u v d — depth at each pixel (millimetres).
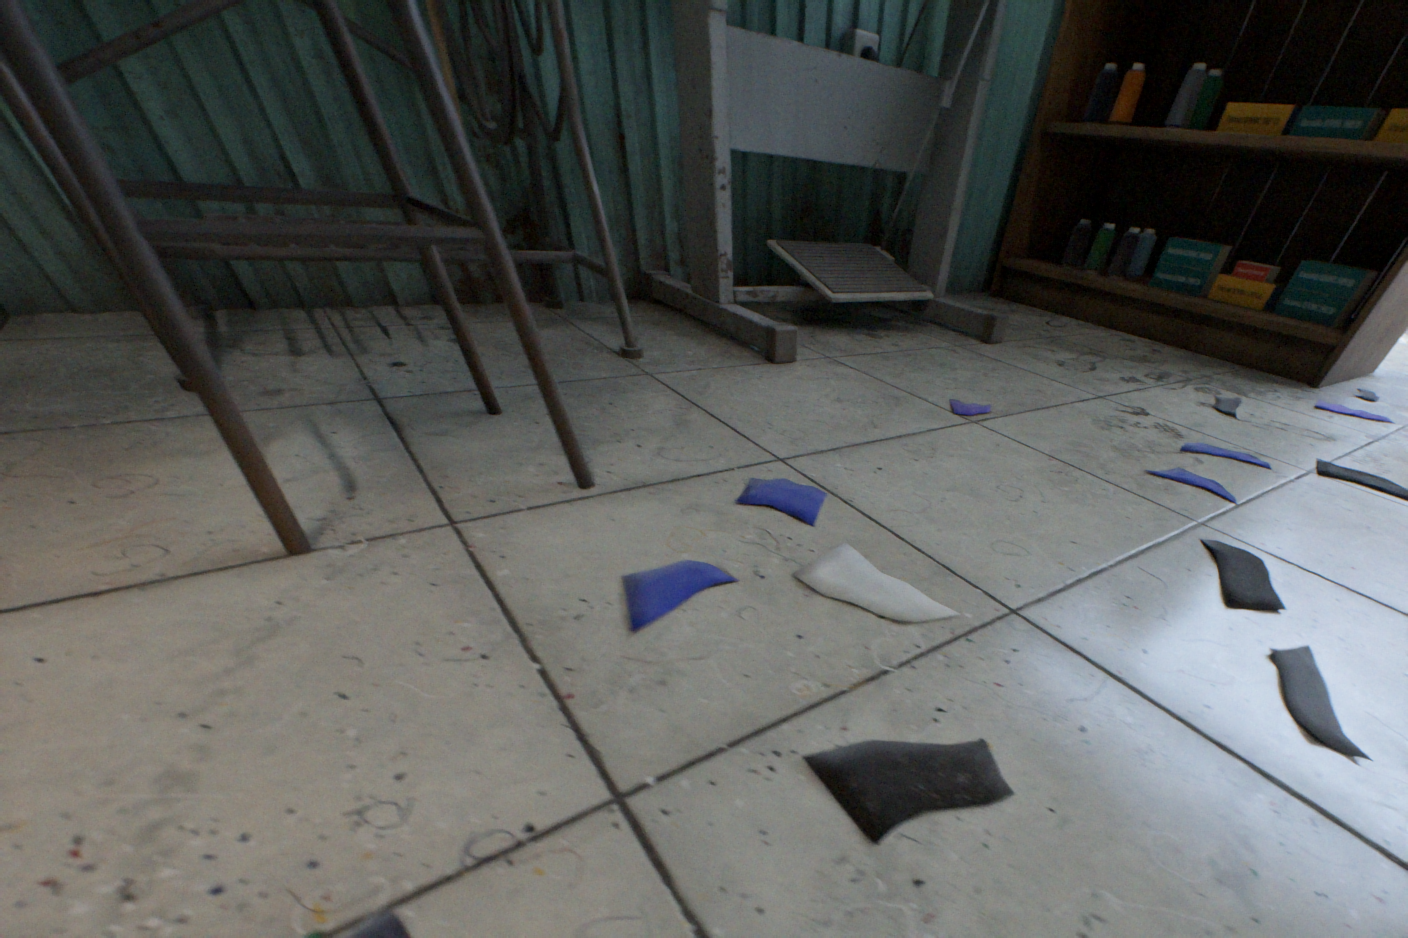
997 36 1038
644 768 334
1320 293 1281
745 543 533
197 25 738
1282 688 451
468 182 404
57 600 388
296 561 446
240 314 894
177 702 336
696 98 877
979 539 585
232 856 273
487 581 451
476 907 266
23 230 752
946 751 364
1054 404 974
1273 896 313
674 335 1061
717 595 468
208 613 393
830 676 409
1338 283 1251
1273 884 318
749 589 479
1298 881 321
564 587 455
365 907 262
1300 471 843
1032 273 1649
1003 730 386
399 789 308
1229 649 484
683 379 874
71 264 795
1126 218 1748
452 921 261
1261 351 1336
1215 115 1503
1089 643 470
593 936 262
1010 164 1587
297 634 387
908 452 744
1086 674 440
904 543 564
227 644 374
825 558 521
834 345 1125
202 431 591
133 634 372
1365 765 396
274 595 414
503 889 274
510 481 577
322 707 343
